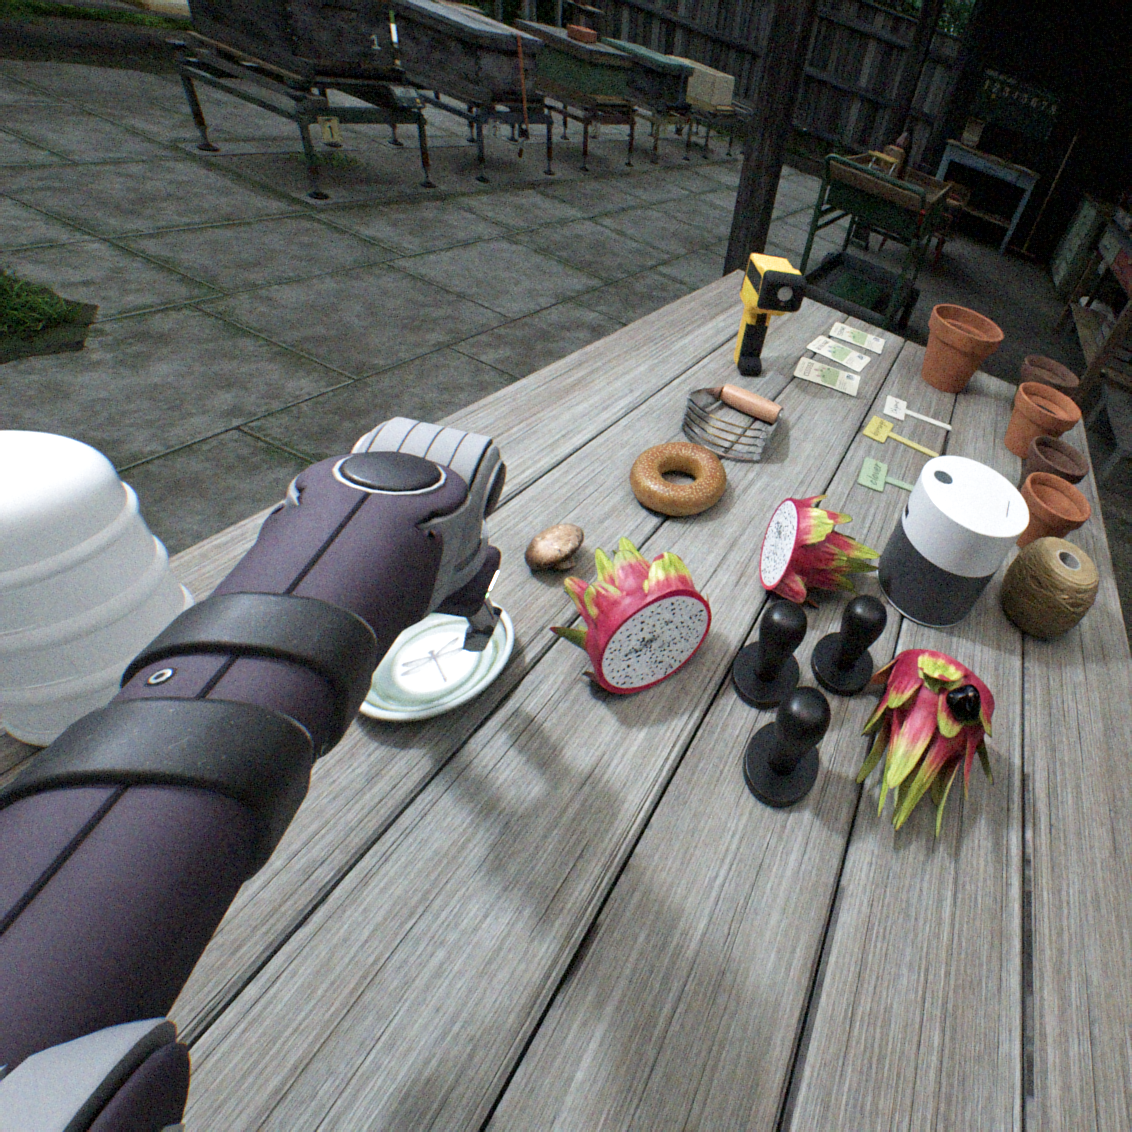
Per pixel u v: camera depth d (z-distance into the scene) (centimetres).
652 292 269.7
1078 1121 31.4
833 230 470.8
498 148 368.6
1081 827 45.0
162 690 10.7
